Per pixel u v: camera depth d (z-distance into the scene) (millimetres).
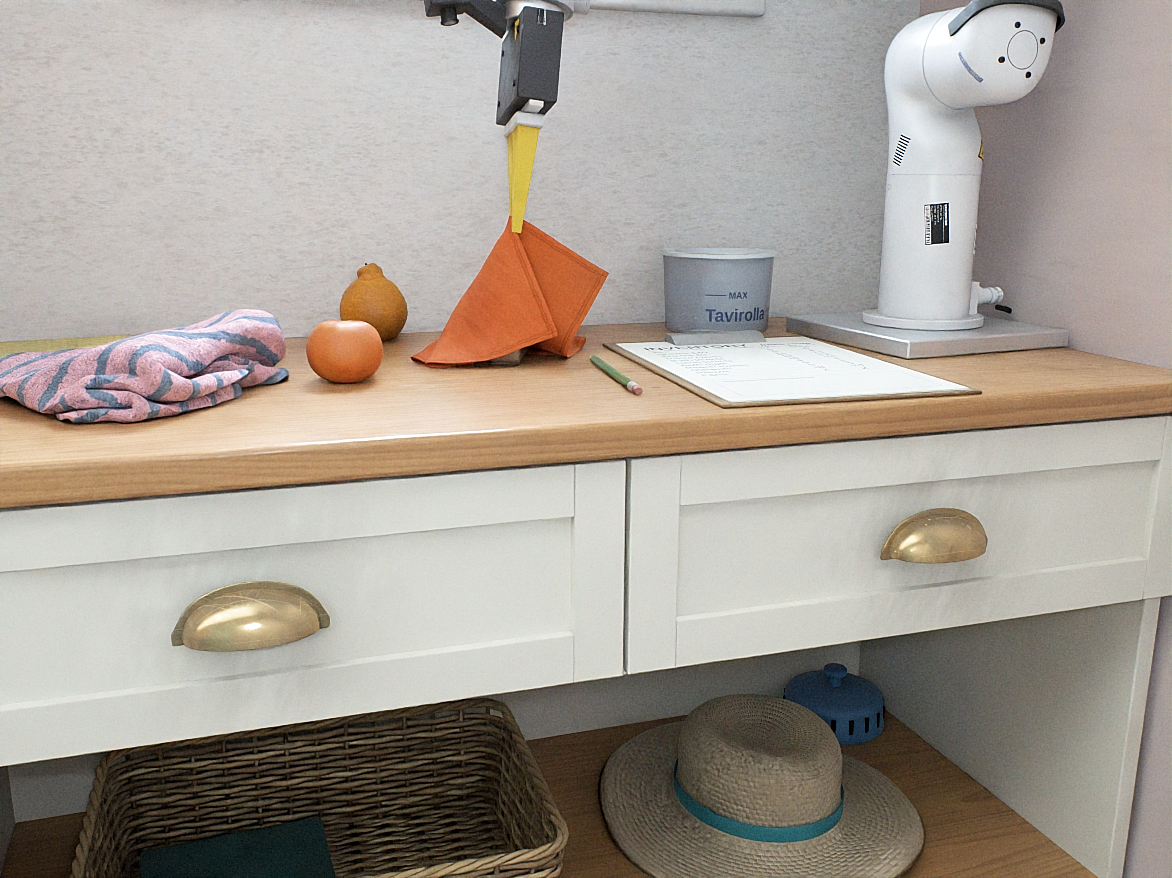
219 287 1168
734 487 847
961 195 1111
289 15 1129
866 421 858
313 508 747
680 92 1279
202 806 1146
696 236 1326
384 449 742
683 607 866
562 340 1037
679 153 1296
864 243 1401
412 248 1223
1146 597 1010
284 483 727
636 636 849
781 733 1205
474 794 1227
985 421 894
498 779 1211
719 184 1320
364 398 870
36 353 906
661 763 1293
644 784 1248
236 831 1160
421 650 803
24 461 679
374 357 924
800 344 1120
